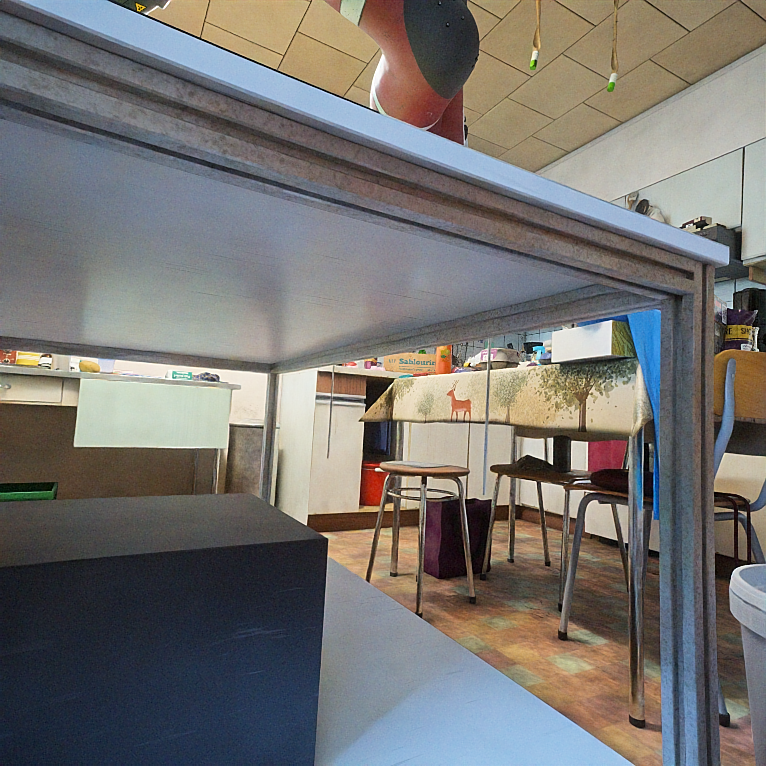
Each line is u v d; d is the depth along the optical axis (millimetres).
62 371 2011
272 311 983
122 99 294
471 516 2038
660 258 545
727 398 1175
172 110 314
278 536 555
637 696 1078
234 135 332
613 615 1700
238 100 326
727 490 2222
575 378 1250
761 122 2484
